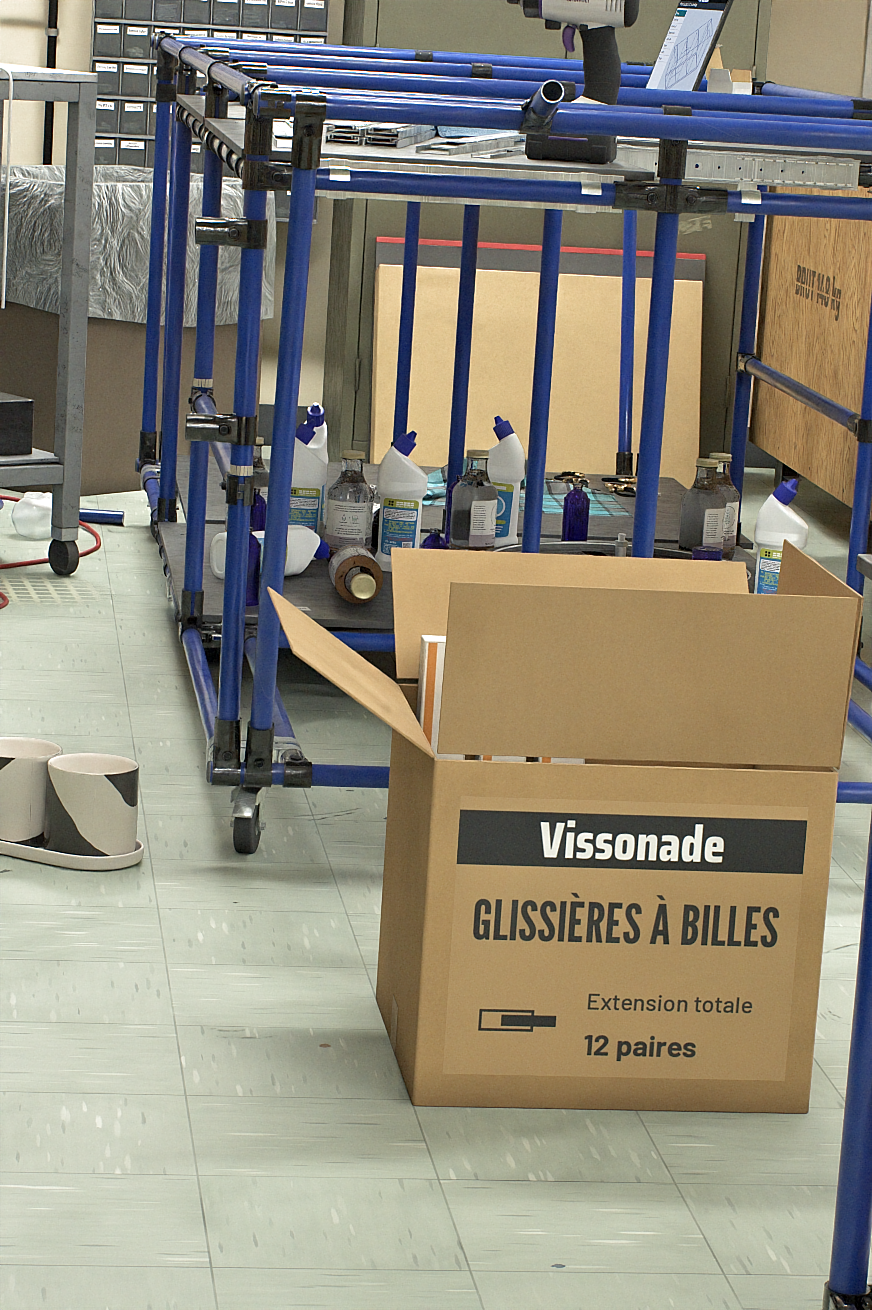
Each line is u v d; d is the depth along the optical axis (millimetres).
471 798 3318
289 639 3328
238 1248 2972
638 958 3374
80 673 5345
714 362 7645
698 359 7484
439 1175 3187
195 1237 2992
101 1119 3282
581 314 7456
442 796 3315
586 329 7455
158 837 4364
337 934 3972
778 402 7509
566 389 7438
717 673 3311
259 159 4045
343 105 3816
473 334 7420
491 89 4937
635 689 3306
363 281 7513
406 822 3507
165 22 7688
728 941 3381
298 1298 2868
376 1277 2926
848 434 6879
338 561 5251
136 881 4147
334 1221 3052
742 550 5997
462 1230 3049
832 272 7063
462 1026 3366
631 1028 3388
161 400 7257
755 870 3369
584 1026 3381
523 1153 3262
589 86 4254
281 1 7711
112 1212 3039
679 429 7466
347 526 5548
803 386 5541
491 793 3320
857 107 5006
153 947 3871
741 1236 3079
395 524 5532
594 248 7558
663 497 6581
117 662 5448
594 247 7558
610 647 3290
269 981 3769
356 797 4646
